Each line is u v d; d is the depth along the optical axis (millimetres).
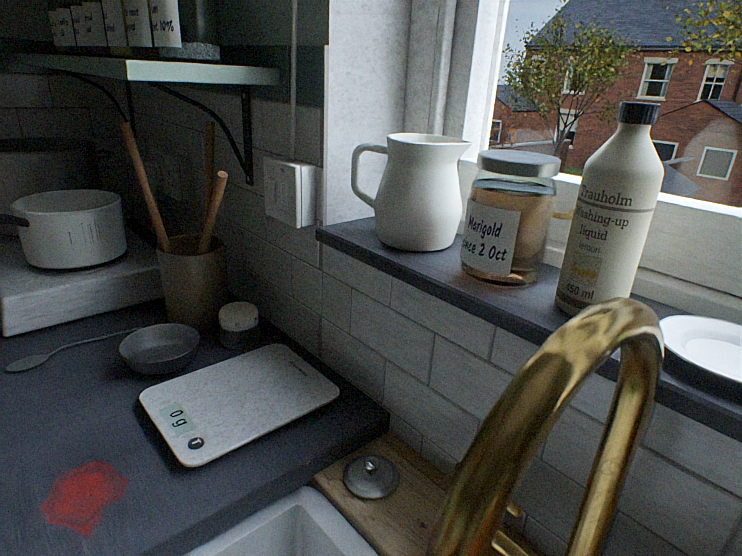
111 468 529
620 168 384
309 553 559
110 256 847
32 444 556
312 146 642
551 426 185
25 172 891
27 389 646
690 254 480
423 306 550
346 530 519
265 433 573
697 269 479
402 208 557
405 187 554
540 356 196
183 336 748
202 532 484
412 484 570
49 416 600
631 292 510
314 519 531
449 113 662
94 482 510
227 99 790
